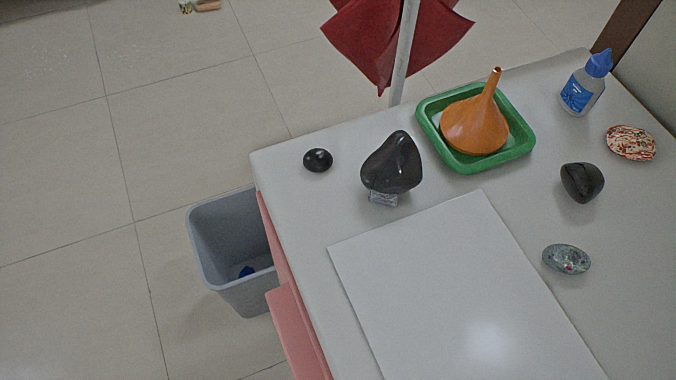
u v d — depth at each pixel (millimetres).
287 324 441
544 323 378
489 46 1960
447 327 376
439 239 416
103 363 1301
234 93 1818
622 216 434
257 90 1827
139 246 1485
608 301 392
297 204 439
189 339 1336
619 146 459
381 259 406
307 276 402
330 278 401
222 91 1823
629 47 528
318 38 1980
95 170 1631
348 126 487
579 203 430
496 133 454
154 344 1328
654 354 370
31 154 1664
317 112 1771
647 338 377
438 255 408
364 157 467
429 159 466
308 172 457
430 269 402
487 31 2008
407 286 394
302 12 2065
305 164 450
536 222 430
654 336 377
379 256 408
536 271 401
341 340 375
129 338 1336
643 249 417
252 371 1292
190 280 1426
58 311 1375
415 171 417
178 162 1650
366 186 421
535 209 437
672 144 477
